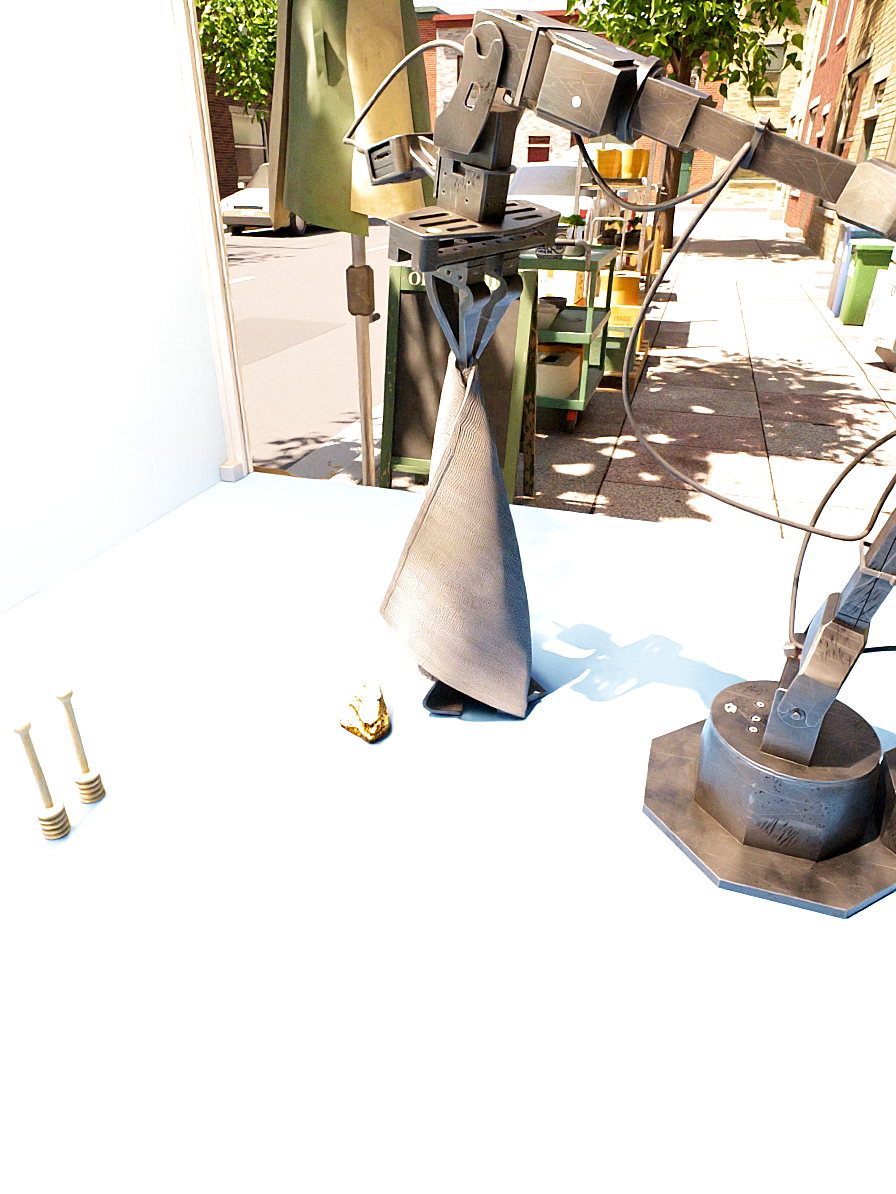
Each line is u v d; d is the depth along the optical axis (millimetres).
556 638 857
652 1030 468
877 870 565
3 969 501
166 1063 449
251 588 953
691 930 530
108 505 1035
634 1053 456
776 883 554
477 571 675
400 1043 460
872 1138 419
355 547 1059
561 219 4252
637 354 5475
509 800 636
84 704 746
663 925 533
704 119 443
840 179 423
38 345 887
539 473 3669
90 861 578
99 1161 406
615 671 802
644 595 946
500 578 687
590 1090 438
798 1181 401
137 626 872
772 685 643
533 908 544
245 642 845
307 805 630
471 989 490
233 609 908
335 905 545
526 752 689
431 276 583
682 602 931
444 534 663
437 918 536
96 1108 428
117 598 929
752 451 3980
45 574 948
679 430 4293
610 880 566
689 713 741
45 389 905
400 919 535
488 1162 406
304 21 1735
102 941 519
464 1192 394
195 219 1113
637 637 861
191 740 700
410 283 2867
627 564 1020
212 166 1091
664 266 481
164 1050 456
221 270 1147
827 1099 435
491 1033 466
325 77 1736
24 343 868
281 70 1829
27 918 534
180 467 1171
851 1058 455
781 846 574
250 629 869
